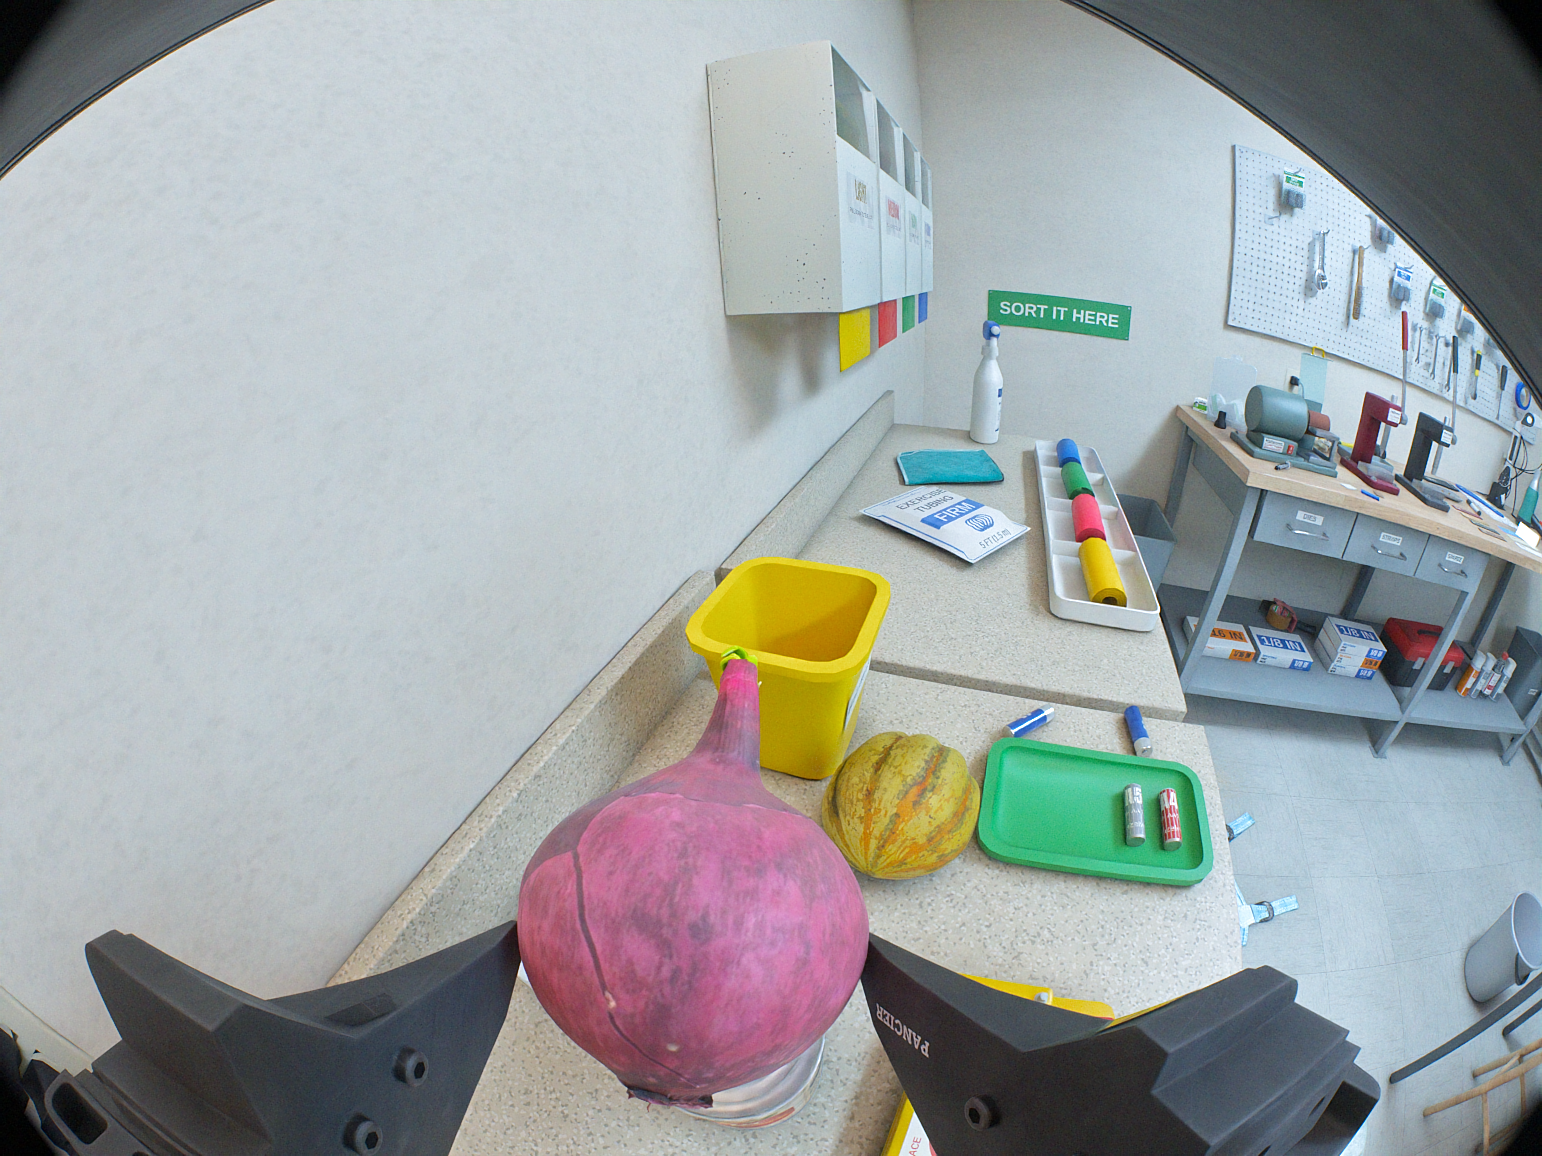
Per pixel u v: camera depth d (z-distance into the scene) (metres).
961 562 0.694
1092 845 0.314
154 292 0.090
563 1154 0.167
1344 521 0.926
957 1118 0.057
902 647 0.555
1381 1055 0.381
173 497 0.120
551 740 0.335
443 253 0.215
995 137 1.323
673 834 0.087
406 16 0.129
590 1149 0.173
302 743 0.185
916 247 0.777
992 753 0.385
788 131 0.379
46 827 0.055
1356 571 1.437
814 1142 0.181
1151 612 0.522
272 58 0.085
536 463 0.314
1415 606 1.325
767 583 0.425
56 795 0.064
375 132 0.152
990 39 1.124
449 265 0.221
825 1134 0.185
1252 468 1.000
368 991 0.051
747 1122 0.155
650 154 0.338
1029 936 0.271
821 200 0.406
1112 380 1.597
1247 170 0.998
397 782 0.239
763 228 0.437
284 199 0.128
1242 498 1.072
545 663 0.348
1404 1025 0.398
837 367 0.863
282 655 0.175
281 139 0.113
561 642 0.361
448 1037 0.058
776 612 0.435
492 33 0.178
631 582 0.431
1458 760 0.934
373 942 0.200
